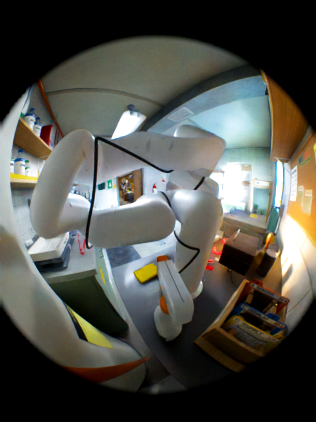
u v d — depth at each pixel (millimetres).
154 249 1904
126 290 280
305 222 102
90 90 381
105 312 381
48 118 408
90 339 91
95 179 129
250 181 1689
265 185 1174
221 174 2305
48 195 88
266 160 1188
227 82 215
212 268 345
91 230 167
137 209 175
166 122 1042
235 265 308
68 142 86
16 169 188
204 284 288
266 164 1219
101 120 992
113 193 3043
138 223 167
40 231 90
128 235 168
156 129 1247
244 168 1777
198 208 168
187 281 230
